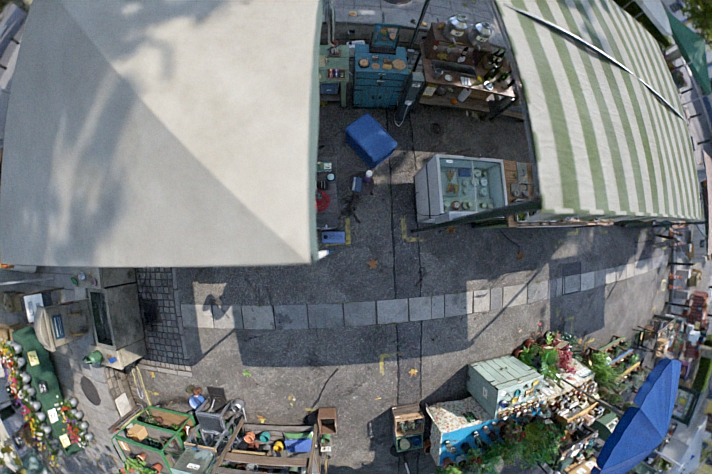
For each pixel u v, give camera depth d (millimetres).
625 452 1097
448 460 2326
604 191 981
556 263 3475
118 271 2274
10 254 555
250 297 2868
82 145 586
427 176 2544
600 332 3652
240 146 794
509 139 3407
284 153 866
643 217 1111
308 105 905
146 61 576
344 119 3077
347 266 3038
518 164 2456
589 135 982
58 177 597
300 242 883
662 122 1199
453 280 3215
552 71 948
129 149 652
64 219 662
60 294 2279
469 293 3246
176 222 778
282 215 858
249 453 2082
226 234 821
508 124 3417
